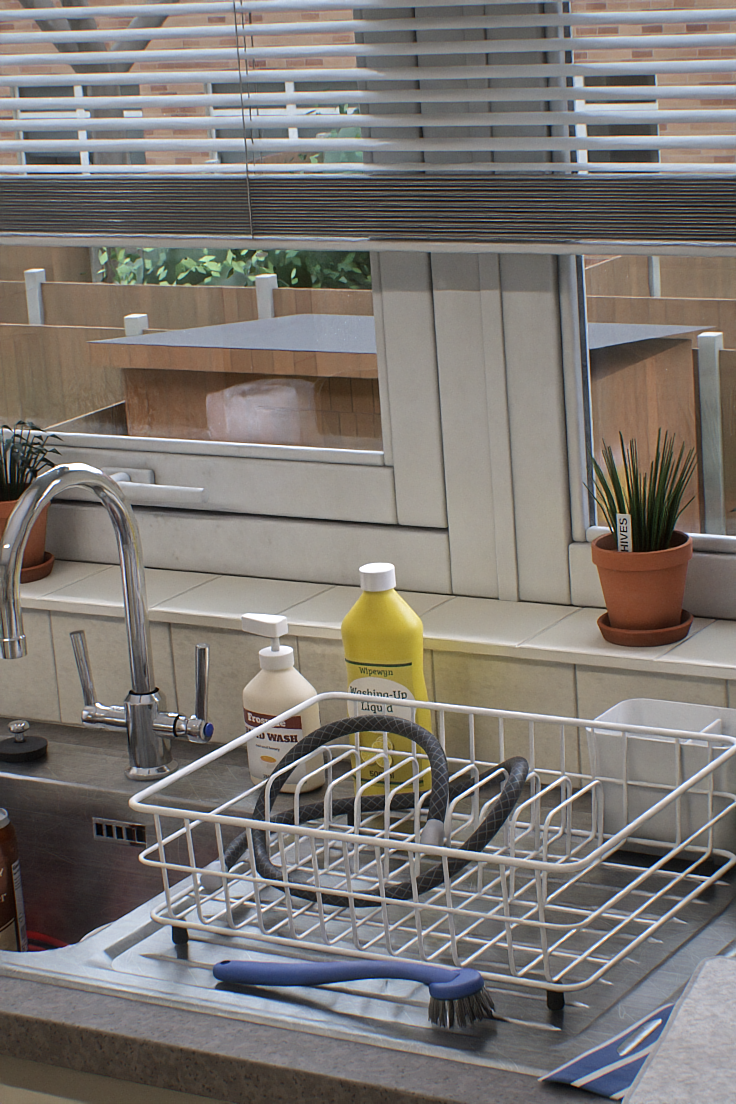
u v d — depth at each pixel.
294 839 2.514
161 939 2.313
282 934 2.305
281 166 2.617
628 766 2.386
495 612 2.675
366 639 2.527
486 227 2.507
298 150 2.592
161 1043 2.103
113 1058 2.131
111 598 2.827
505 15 2.469
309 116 2.599
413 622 2.524
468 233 2.523
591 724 2.386
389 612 2.519
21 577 2.904
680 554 2.510
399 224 2.558
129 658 2.685
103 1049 2.134
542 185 2.467
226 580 2.864
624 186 2.432
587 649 2.533
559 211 2.477
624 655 2.507
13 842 2.637
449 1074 2.013
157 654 2.806
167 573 2.909
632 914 2.226
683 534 2.553
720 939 2.213
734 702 2.476
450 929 2.135
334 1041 2.083
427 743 2.363
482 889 2.301
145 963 2.266
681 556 2.511
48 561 2.925
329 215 2.591
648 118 2.405
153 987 2.200
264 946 2.283
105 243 2.734
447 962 2.223
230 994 2.176
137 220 2.707
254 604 2.765
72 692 2.878
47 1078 2.222
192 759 2.753
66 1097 2.216
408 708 2.535
